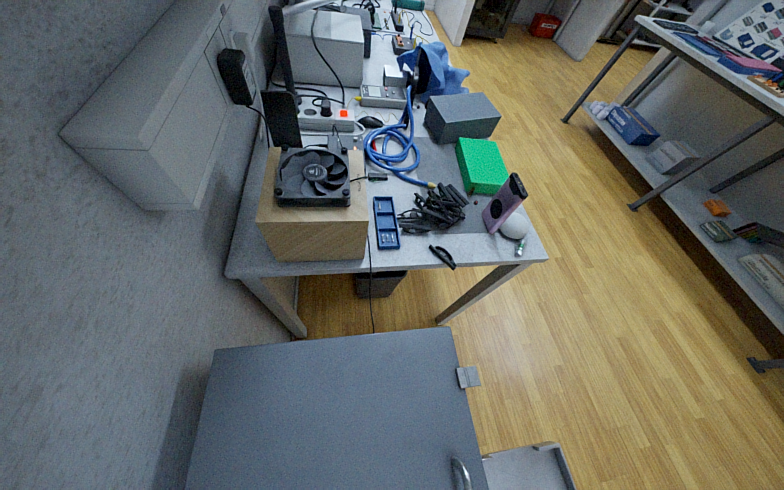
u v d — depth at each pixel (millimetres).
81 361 230
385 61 1047
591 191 2042
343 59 818
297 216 402
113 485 258
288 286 1084
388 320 1255
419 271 1426
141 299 300
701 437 1180
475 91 2652
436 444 338
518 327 1335
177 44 316
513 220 615
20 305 188
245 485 292
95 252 247
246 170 645
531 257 616
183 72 296
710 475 1103
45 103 208
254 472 299
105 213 258
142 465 295
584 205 1937
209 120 353
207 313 443
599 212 1920
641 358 1344
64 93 223
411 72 1029
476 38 3464
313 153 454
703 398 1279
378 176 669
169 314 347
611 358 1320
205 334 434
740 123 1836
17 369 186
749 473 1130
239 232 536
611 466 1068
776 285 1430
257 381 346
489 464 387
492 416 1101
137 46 301
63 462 214
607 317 1446
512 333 1313
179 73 288
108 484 253
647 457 1105
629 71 3660
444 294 1374
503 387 1169
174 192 288
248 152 663
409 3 1396
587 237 1761
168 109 268
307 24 792
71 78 229
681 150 1853
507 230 619
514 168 2054
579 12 3468
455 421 355
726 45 1759
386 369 377
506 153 2147
